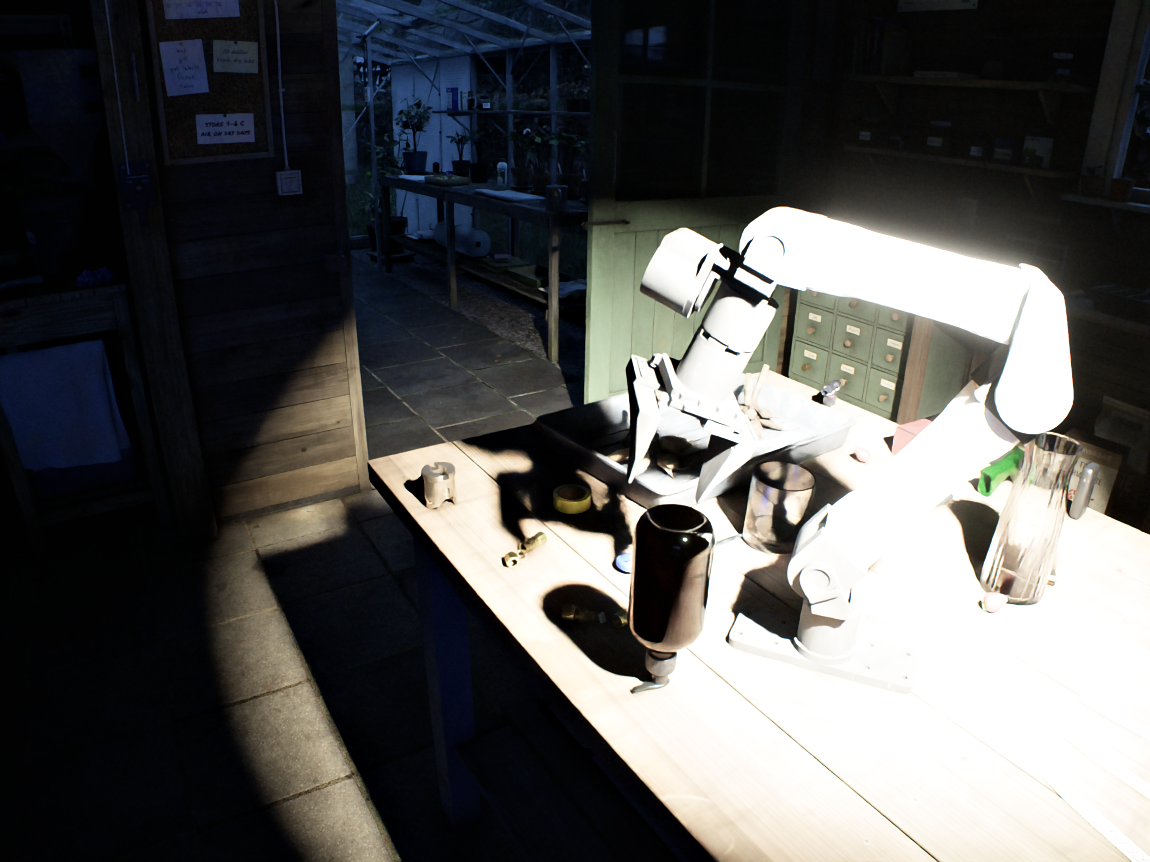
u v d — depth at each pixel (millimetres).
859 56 2996
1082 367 2640
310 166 2306
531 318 5000
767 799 622
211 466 2473
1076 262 2506
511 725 1482
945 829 582
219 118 2102
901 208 3192
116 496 2423
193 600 2165
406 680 1896
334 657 1967
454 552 981
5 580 2204
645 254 3055
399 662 1959
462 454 1248
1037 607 861
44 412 2122
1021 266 618
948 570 940
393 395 3705
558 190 3859
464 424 3390
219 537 2494
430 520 1054
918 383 2697
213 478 2490
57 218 2289
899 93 3056
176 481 2336
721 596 897
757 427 1291
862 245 614
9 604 2093
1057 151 2543
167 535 2492
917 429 1233
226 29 2021
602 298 3008
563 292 4206
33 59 1915
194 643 1987
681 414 1408
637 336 3182
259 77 2119
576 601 889
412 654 1990
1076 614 845
